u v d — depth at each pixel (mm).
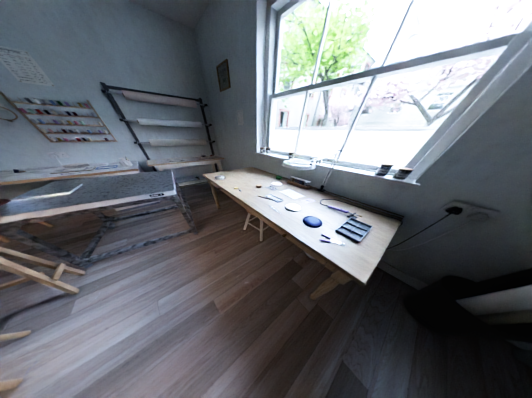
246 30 1149
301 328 795
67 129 1498
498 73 541
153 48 1568
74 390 588
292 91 1196
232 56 1390
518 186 552
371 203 1001
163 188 1076
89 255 1130
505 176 563
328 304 910
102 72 1460
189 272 1090
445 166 669
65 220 1656
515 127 507
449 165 659
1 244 1298
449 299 675
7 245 1289
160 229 1551
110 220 1542
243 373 641
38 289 948
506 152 540
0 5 1039
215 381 619
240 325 800
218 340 740
